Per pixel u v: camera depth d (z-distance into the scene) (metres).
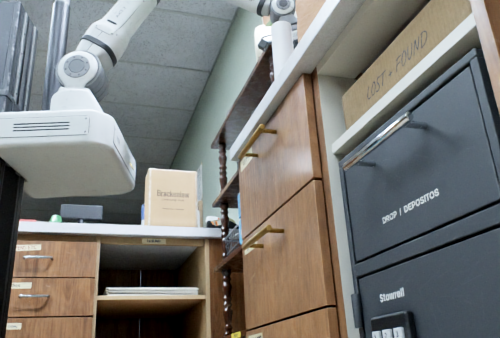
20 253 1.920
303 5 1.119
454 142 0.592
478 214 0.545
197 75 3.823
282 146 1.046
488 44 0.534
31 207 6.466
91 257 1.994
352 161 0.736
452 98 0.601
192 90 4.019
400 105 0.739
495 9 0.546
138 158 5.204
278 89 1.034
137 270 2.734
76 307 1.911
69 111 1.136
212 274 2.138
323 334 0.812
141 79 3.833
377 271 0.743
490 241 0.529
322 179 0.899
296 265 0.935
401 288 0.673
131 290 2.038
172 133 4.709
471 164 0.563
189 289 2.111
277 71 1.088
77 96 1.218
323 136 0.906
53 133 1.113
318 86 0.942
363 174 0.787
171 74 3.792
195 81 3.899
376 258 0.732
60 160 1.184
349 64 0.926
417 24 0.707
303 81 0.962
